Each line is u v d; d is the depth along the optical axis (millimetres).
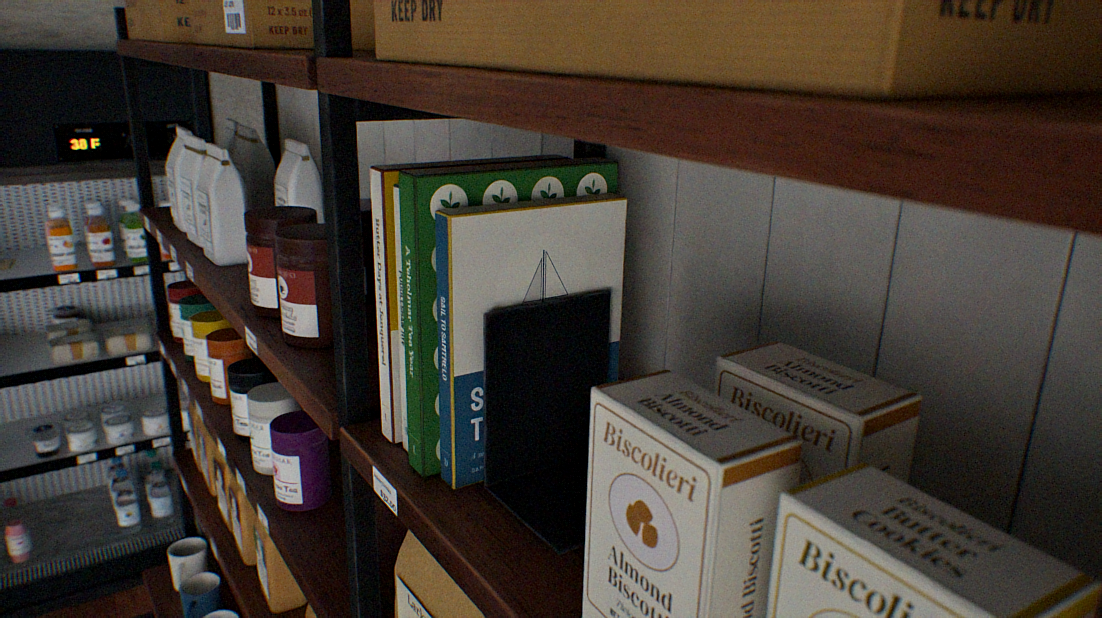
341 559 1024
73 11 2609
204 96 2345
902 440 456
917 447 606
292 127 1740
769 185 685
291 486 1110
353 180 716
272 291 1047
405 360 675
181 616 1795
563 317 666
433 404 669
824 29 285
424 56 533
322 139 710
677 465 401
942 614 295
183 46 1091
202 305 1596
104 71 2193
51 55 2119
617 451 444
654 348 844
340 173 708
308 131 1656
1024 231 518
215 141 2415
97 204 2485
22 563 2512
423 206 616
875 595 319
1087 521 514
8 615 2407
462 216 603
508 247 632
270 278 1041
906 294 594
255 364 1312
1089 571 517
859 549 322
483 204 644
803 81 296
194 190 1371
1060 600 288
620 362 897
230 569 1470
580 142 852
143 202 1708
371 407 817
